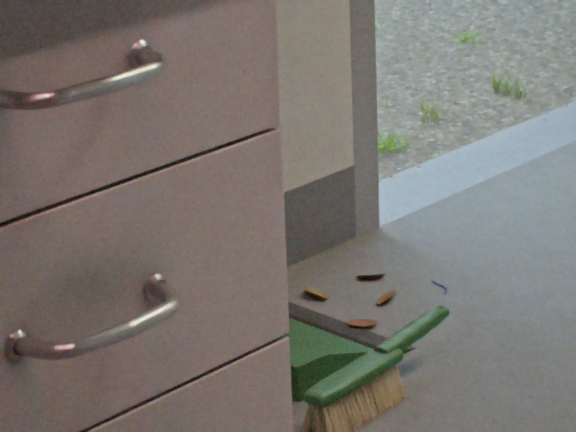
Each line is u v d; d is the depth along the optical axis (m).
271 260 1.294
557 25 3.886
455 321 2.275
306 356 2.177
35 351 1.101
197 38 1.185
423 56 3.649
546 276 2.415
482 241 2.560
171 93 1.177
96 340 1.111
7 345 1.106
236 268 1.265
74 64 1.104
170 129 1.184
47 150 1.102
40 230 1.111
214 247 1.243
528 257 2.489
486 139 3.059
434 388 2.081
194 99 1.196
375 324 2.277
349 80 2.512
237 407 1.299
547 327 2.243
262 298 1.295
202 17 1.185
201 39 1.189
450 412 2.016
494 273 2.434
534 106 3.254
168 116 1.180
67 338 1.149
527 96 3.323
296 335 2.242
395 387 2.050
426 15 4.020
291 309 2.326
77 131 1.119
